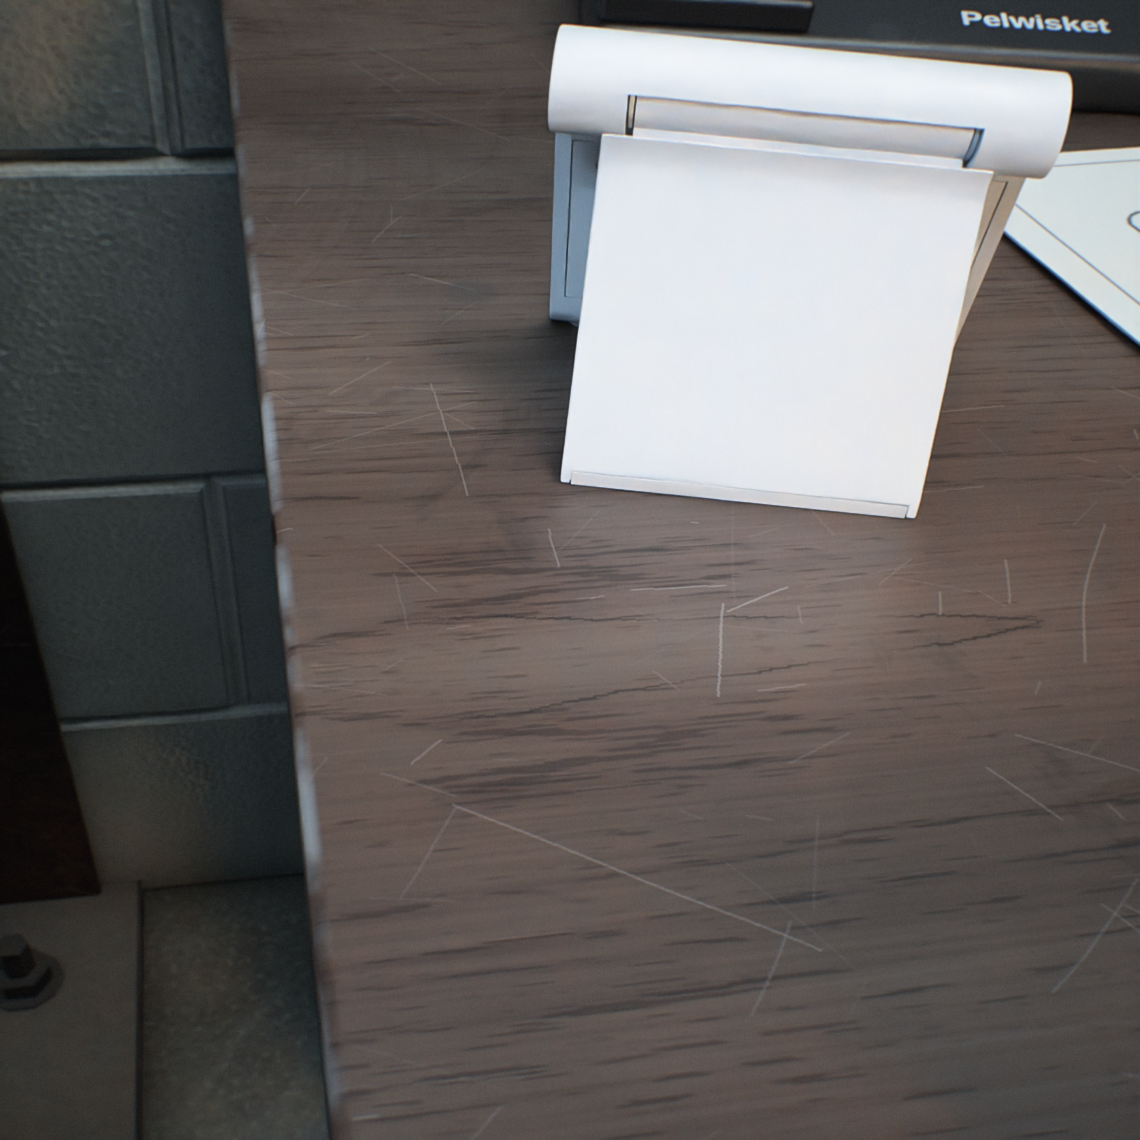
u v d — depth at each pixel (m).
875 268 0.276
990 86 0.259
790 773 0.240
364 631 0.260
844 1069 0.199
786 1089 0.196
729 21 0.444
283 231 0.371
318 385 0.318
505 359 0.331
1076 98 0.460
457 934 0.212
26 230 0.692
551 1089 0.194
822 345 0.282
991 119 0.259
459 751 0.239
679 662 0.259
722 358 0.284
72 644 0.886
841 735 0.247
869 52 0.449
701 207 0.274
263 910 1.071
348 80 0.448
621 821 0.230
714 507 0.294
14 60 0.635
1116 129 0.457
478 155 0.413
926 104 0.259
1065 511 0.301
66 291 0.718
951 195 0.271
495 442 0.306
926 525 0.294
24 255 0.701
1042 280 0.377
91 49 0.638
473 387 0.322
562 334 0.341
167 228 0.704
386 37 0.477
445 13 0.497
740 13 0.442
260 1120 0.946
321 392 0.316
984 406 0.329
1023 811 0.237
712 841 0.228
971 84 0.259
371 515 0.285
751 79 0.259
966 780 0.241
